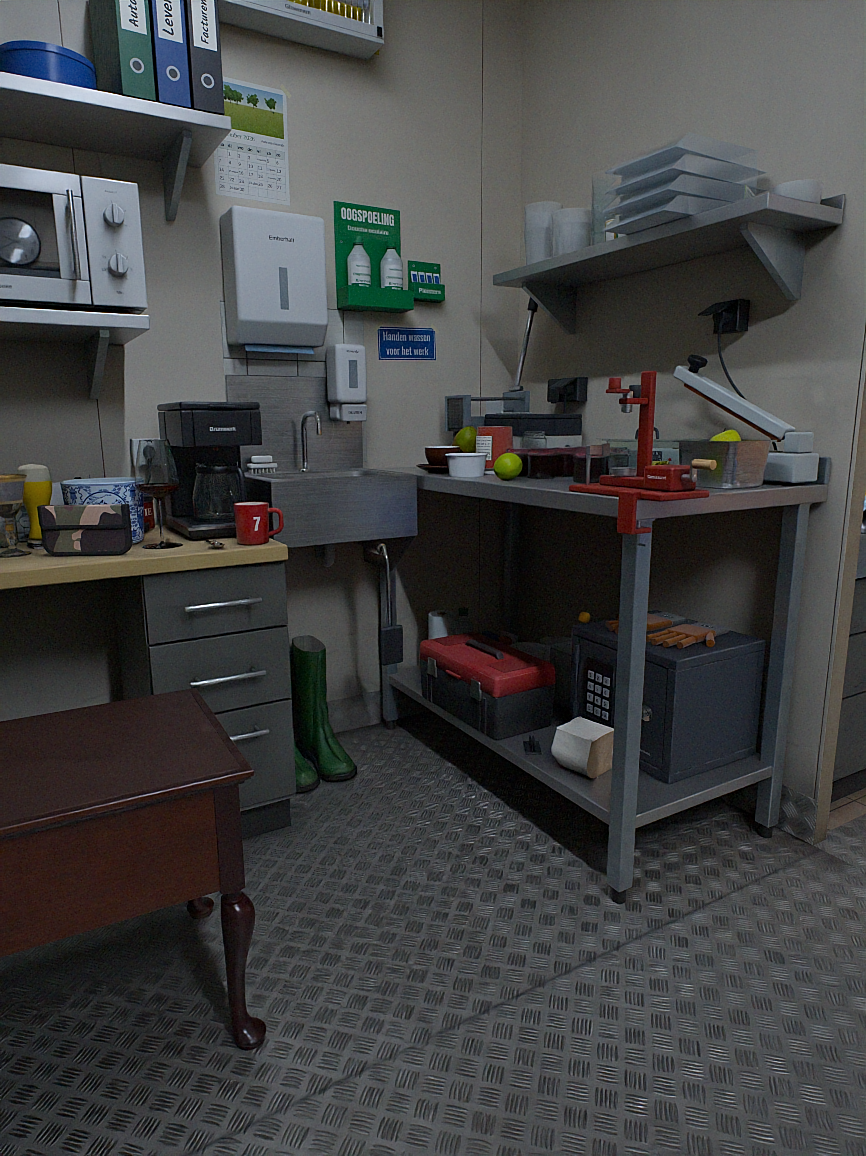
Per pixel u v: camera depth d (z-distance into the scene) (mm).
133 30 1579
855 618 1799
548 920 1546
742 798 1971
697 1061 1203
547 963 1423
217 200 2009
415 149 2267
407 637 2563
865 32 1501
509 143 2425
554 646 2159
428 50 2232
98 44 1727
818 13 1577
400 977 1391
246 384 2116
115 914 1095
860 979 1376
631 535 1431
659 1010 1308
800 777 1816
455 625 2413
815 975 1387
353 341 2271
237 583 1672
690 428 1985
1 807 1033
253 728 1753
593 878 1686
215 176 1995
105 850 1071
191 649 1645
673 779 1705
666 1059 1207
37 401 1879
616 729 1528
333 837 1862
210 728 1295
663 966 1413
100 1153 1060
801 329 1687
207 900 1581
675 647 1737
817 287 1644
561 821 1928
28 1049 1237
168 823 1110
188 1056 1221
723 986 1362
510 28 2355
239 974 1218
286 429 2198
